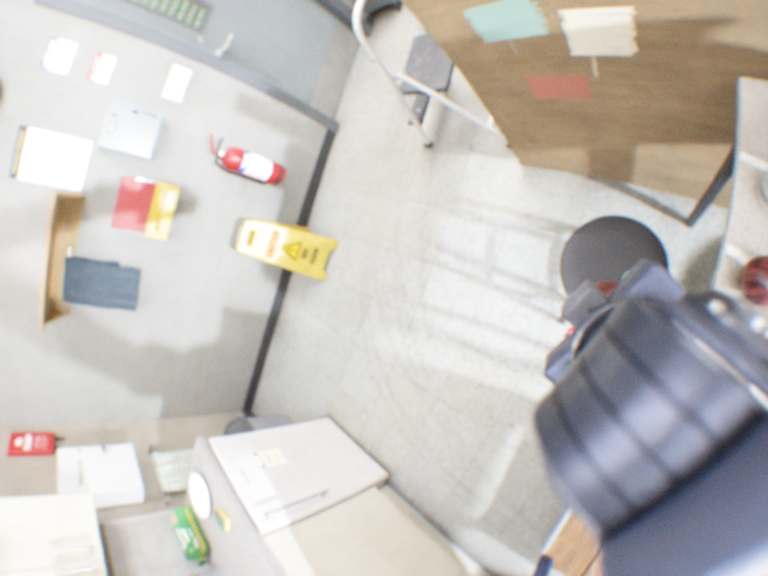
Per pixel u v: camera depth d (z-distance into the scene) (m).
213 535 1.156
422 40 1.068
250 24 1.552
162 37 1.266
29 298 1.357
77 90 1.149
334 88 2.079
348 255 1.954
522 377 1.095
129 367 1.870
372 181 1.851
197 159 1.678
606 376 0.075
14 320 1.332
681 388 0.050
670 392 0.053
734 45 0.168
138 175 1.515
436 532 1.231
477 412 1.221
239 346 2.357
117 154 1.405
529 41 0.475
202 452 1.278
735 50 0.173
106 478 1.326
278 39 1.693
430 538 1.188
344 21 1.852
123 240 1.595
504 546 0.985
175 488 1.523
